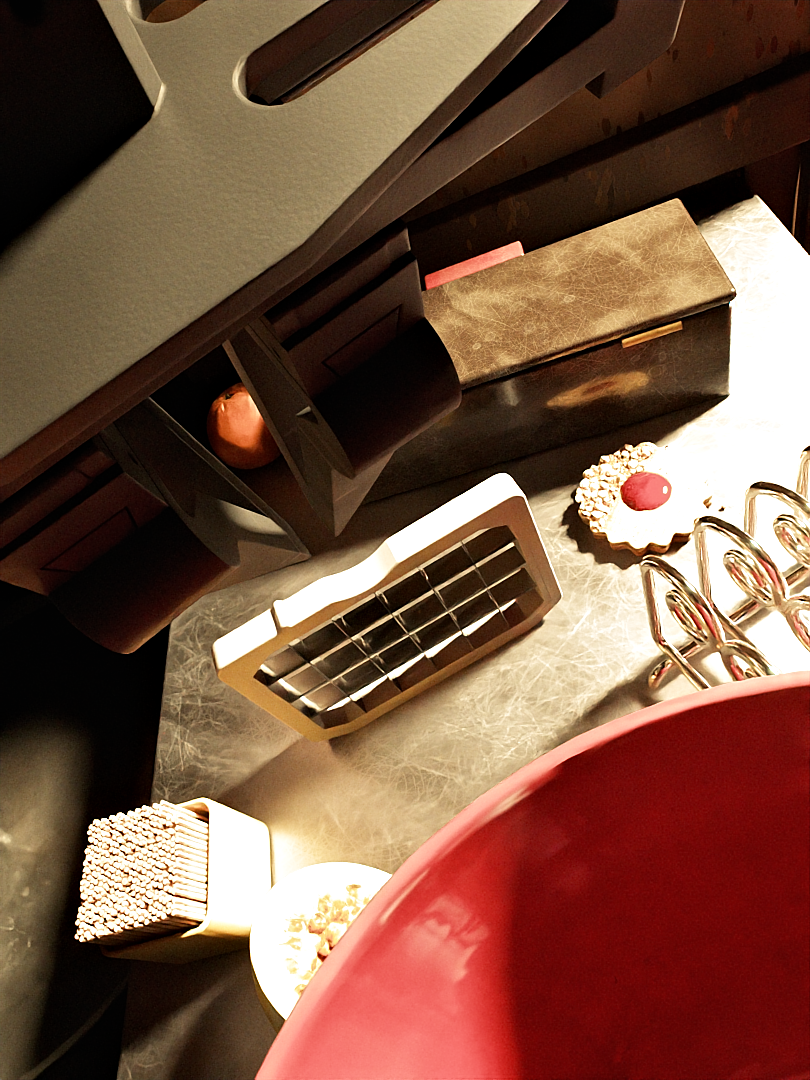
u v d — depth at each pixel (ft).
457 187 1.499
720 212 1.490
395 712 1.118
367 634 1.021
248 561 0.416
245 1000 0.958
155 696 2.160
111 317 0.170
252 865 0.997
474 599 1.065
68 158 0.183
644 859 0.608
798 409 1.155
